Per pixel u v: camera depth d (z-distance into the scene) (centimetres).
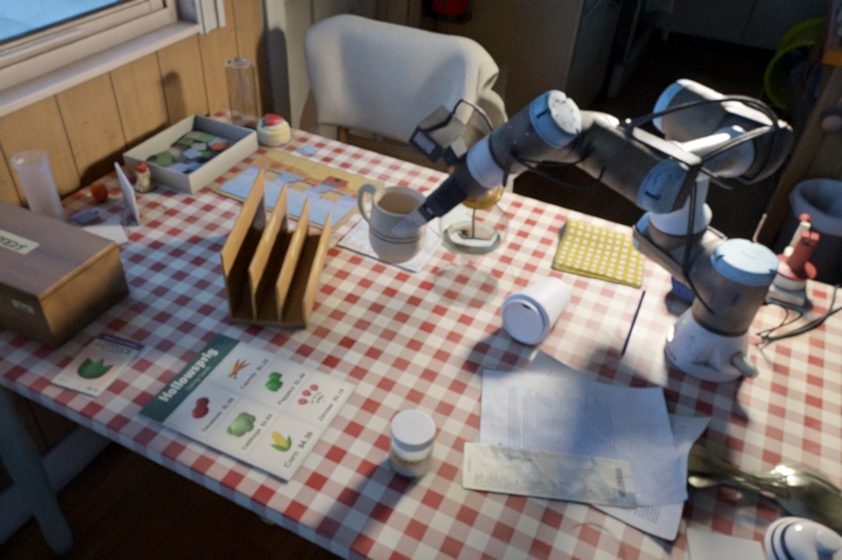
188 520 170.8
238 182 150.6
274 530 169.8
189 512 172.5
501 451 99.1
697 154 83.0
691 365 112.3
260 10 188.1
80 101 144.5
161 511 172.4
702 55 435.6
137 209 141.6
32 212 119.6
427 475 95.6
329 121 193.9
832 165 246.2
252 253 126.3
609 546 88.9
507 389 108.4
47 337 109.2
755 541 90.5
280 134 163.4
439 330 118.4
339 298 123.5
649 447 100.9
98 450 183.7
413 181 156.1
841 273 239.5
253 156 160.8
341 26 178.6
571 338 118.6
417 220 94.2
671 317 124.3
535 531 89.9
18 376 105.7
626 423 104.5
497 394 107.5
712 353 110.9
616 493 94.7
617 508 93.1
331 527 88.8
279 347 113.2
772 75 366.4
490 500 93.1
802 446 103.3
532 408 105.7
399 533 88.7
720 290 105.1
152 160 156.4
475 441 100.5
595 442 101.3
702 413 107.1
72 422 173.0
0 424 133.6
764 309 127.5
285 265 115.8
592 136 83.8
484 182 87.9
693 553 88.7
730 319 106.6
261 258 115.8
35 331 109.7
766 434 104.7
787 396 111.0
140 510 172.3
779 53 351.3
